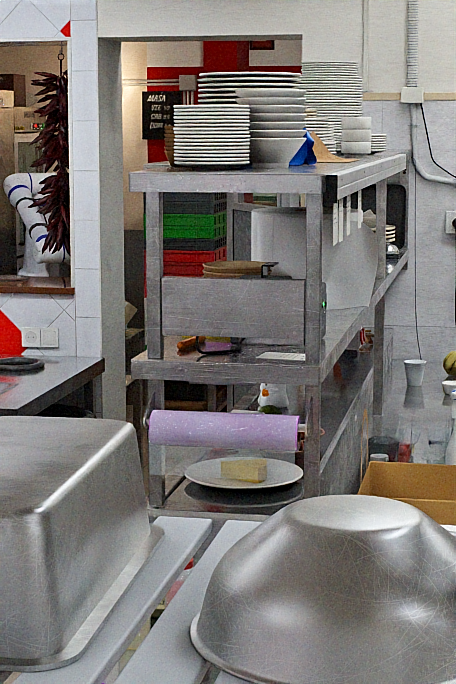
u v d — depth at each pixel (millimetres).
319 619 835
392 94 5275
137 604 985
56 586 885
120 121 5843
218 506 2875
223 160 2827
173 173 2739
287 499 2928
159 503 2873
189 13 5385
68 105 5538
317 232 2719
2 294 5720
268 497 2944
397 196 5294
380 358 4318
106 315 5723
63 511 911
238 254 6217
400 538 873
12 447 1037
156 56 8469
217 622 884
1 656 875
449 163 5274
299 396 4036
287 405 3866
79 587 933
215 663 870
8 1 5523
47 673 860
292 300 2750
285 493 2976
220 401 7962
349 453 3859
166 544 1126
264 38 5580
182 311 2799
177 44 8432
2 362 5485
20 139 8027
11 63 8660
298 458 3228
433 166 5288
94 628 925
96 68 5492
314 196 2710
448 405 4515
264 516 1205
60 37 5502
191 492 2985
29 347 5732
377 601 837
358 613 833
